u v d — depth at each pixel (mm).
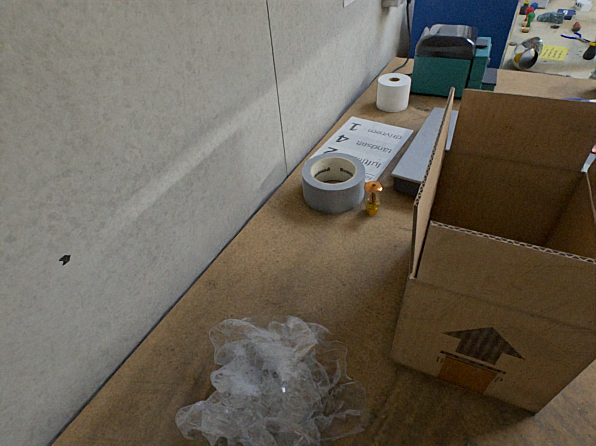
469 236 252
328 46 732
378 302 488
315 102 753
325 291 508
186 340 472
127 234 425
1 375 341
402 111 851
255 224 618
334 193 591
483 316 310
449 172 472
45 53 297
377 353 437
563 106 372
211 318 493
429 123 717
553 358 307
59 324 380
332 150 757
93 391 448
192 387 427
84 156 351
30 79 293
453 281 295
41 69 297
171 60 408
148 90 393
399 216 601
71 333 396
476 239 251
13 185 304
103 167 373
